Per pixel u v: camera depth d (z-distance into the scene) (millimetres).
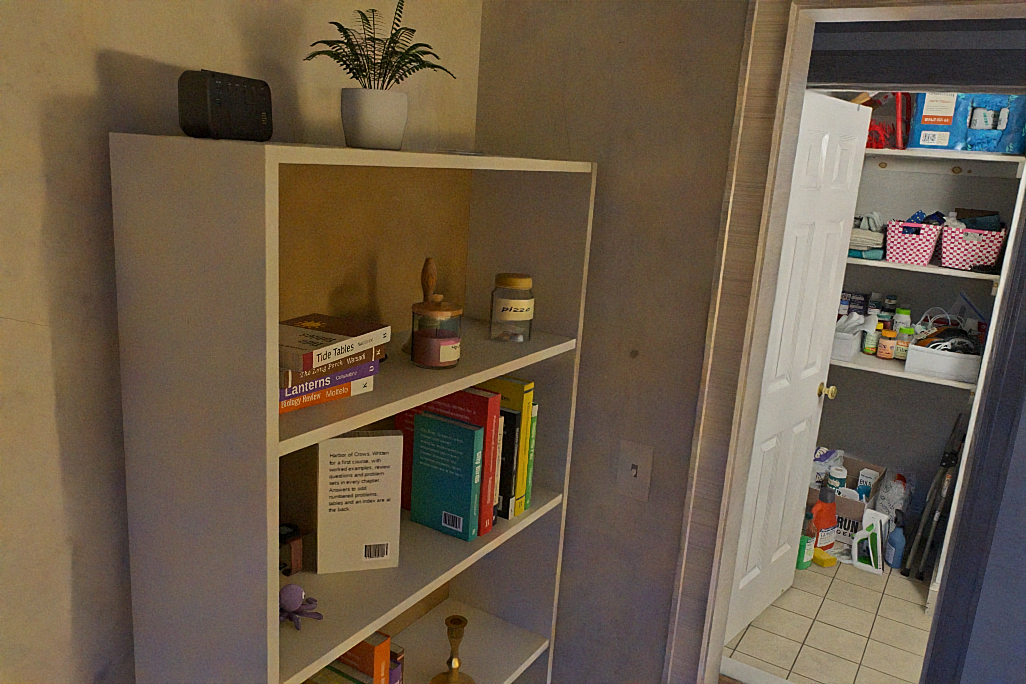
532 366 1586
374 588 1214
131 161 934
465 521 1373
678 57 1386
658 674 1612
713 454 1459
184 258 912
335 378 1055
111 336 1031
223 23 1088
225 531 956
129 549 1075
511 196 1547
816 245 2908
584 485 1630
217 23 1080
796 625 3233
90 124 959
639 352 1517
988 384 2286
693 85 1380
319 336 1043
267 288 850
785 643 3105
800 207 2723
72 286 976
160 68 1022
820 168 2806
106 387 1038
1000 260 3744
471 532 1378
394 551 1273
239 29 1112
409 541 1365
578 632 1699
